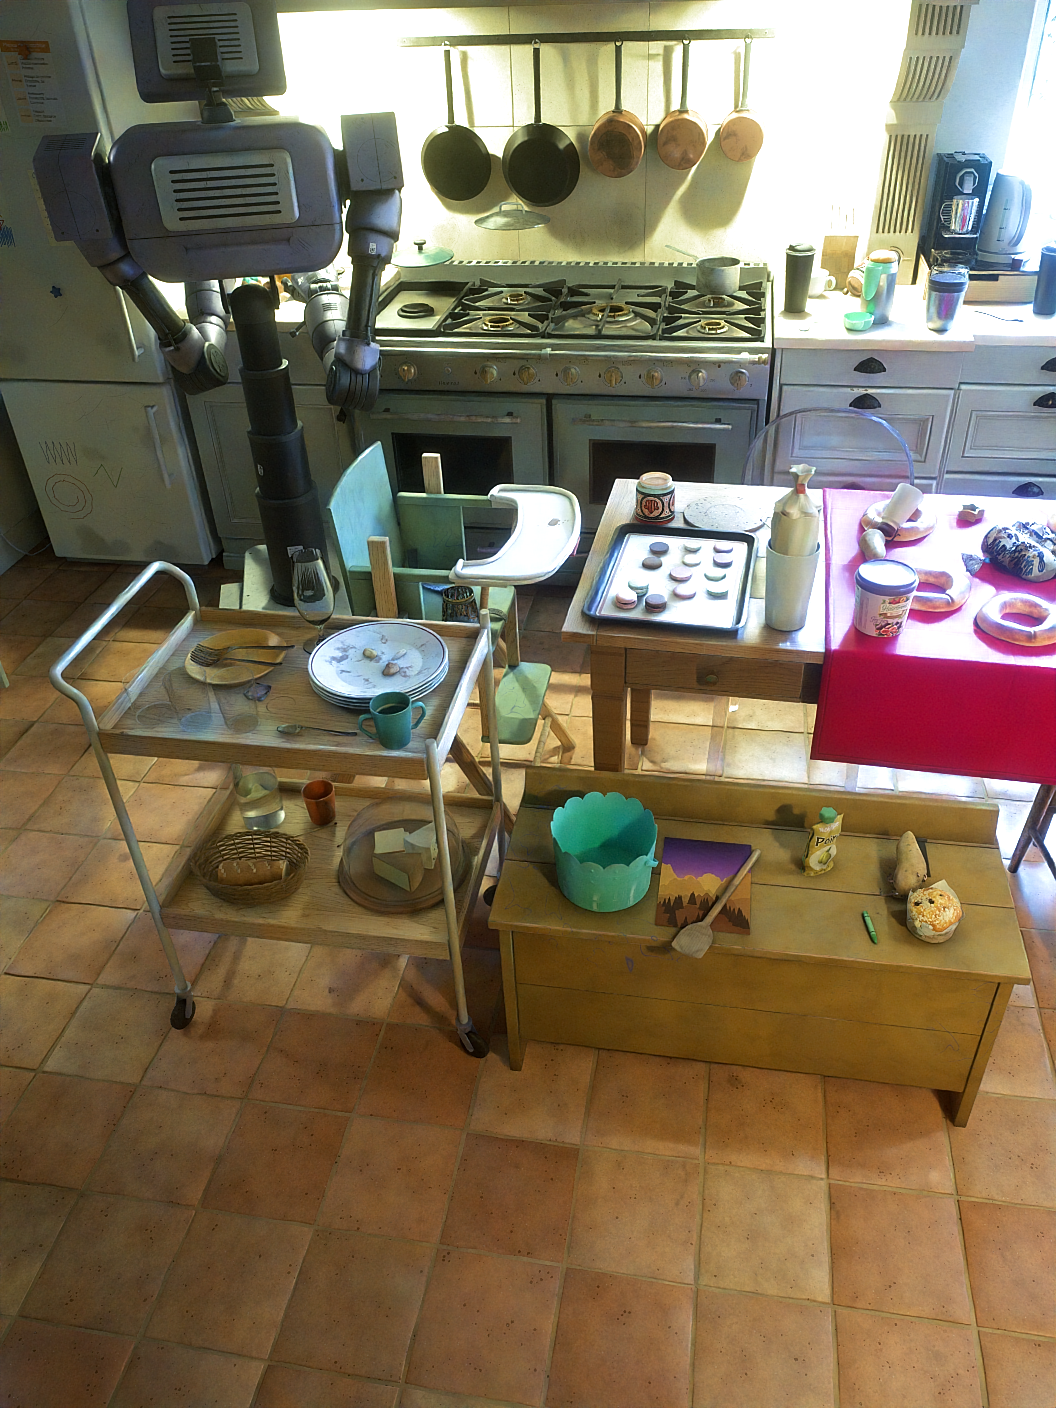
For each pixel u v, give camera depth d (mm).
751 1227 1876
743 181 3456
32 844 2742
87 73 2964
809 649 1997
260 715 1899
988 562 2186
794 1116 2048
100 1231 1908
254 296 2669
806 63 3258
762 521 2405
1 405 3891
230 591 3429
